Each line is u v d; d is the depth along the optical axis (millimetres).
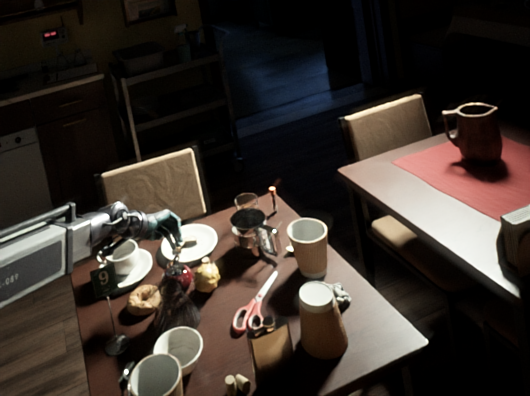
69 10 3292
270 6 6684
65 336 2432
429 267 1803
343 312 1294
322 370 1158
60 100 3090
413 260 1859
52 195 3131
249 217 1610
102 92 3164
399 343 1192
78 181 3180
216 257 1560
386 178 1808
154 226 1371
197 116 3905
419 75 4270
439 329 2132
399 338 1204
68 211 1205
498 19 3488
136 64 3252
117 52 3523
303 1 6789
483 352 2014
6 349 2432
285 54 5933
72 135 3141
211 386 1167
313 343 1189
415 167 1846
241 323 1313
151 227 1363
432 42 4063
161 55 3303
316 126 4008
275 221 1676
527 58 4243
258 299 1366
